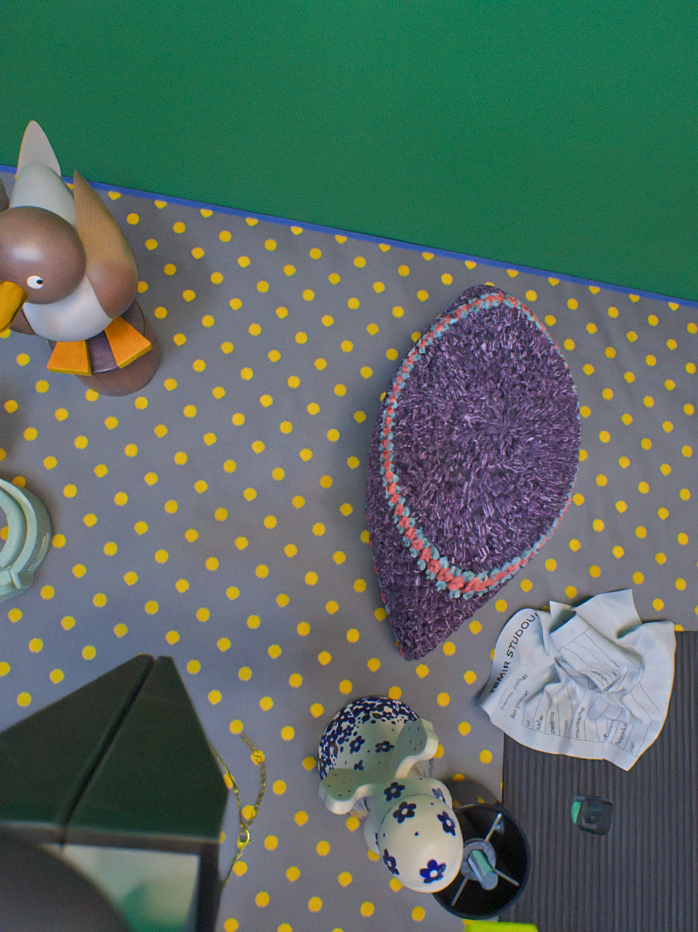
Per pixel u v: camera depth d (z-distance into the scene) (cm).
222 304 41.2
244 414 40.2
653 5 24.0
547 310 44.0
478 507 29.1
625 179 34.0
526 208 37.8
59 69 31.8
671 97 28.2
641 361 44.2
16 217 24.0
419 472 29.4
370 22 26.7
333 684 38.1
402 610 34.6
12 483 36.2
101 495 38.3
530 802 38.1
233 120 33.9
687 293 44.6
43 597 36.9
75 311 27.9
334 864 36.4
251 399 40.4
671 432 43.6
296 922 35.6
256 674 37.6
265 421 40.2
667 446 43.4
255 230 42.3
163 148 37.1
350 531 39.7
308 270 42.3
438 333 31.7
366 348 41.9
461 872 33.3
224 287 41.4
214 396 40.1
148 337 36.3
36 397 38.8
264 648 37.9
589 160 33.0
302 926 35.6
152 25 28.4
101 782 11.2
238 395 40.3
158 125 35.1
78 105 34.3
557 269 44.1
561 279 44.5
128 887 9.8
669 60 26.3
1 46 30.8
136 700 14.0
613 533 41.8
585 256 42.0
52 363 33.7
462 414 29.2
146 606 37.5
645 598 41.4
